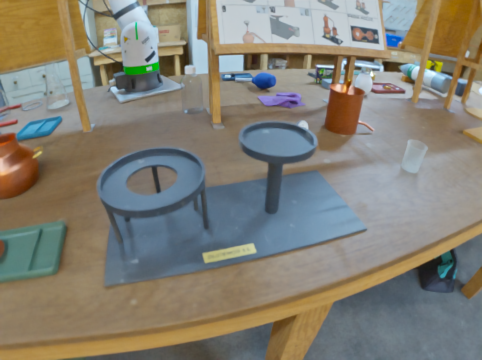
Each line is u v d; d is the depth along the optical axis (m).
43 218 0.398
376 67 2.252
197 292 0.309
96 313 0.273
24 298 0.273
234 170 0.527
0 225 0.375
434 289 1.186
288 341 0.471
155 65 0.930
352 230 0.389
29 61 0.614
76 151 0.590
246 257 0.349
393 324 1.071
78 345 0.274
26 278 0.294
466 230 0.402
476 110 0.962
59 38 0.599
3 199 0.433
